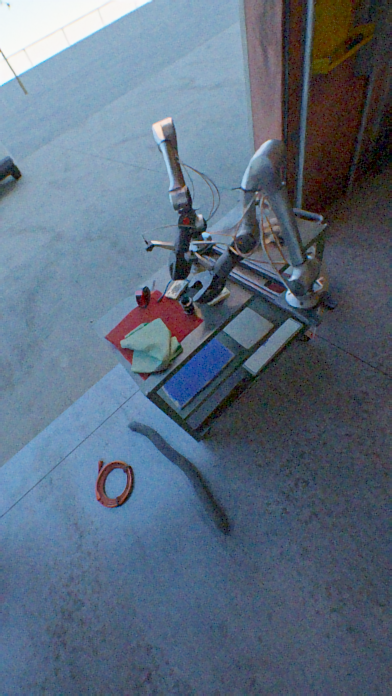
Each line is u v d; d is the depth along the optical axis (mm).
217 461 1529
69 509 1639
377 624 1024
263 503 1351
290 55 1367
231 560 1265
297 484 1351
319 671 1005
